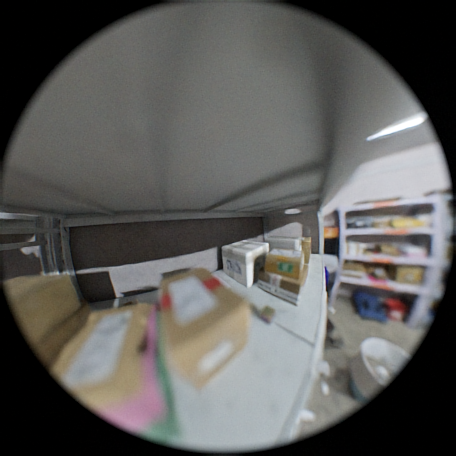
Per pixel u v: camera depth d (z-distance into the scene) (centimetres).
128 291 27.9
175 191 21.8
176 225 47.5
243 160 12.6
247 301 13.2
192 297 15.0
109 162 6.4
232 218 73.1
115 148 5.3
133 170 9.8
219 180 19.2
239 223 77.6
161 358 7.7
